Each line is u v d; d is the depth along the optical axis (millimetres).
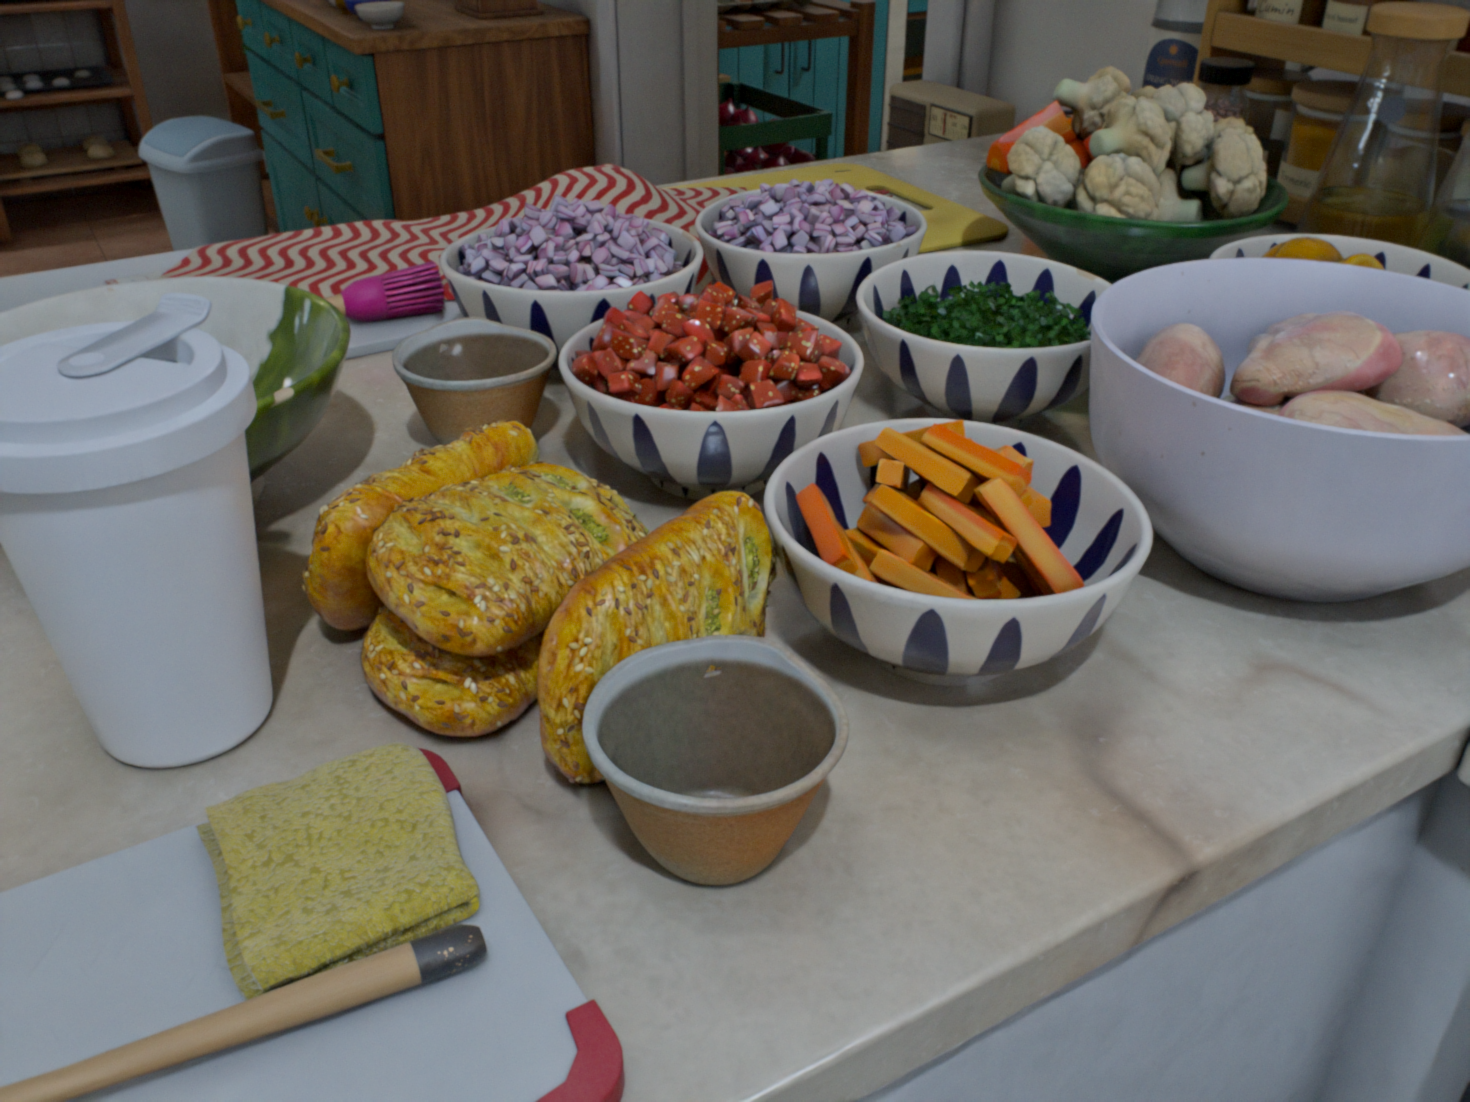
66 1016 353
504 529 455
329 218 2767
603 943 388
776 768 427
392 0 2546
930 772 456
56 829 429
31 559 399
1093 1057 471
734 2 2521
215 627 432
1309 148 992
